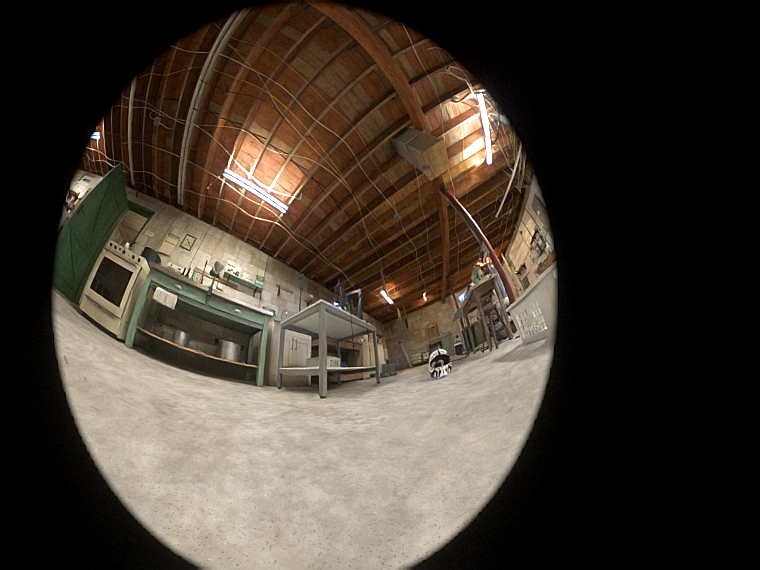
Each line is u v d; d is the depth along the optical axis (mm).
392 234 2453
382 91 612
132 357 422
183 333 1155
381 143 1141
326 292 4158
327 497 93
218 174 1684
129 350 514
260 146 1441
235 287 2319
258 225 2713
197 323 1705
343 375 2542
